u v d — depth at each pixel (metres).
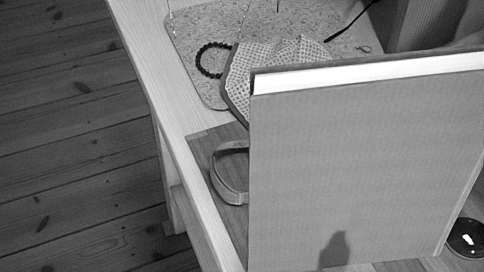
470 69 0.472
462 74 0.463
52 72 1.804
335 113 0.476
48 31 1.917
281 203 0.563
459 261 0.684
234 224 0.711
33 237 1.459
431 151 0.533
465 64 0.476
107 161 1.600
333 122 0.484
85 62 1.832
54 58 1.841
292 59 0.829
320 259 0.659
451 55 0.482
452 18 0.869
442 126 0.508
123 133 1.660
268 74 0.470
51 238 1.458
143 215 1.497
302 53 0.833
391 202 0.589
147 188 1.547
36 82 1.778
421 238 0.652
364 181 0.555
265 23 0.934
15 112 1.706
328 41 0.904
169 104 0.833
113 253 1.432
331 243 0.635
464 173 0.566
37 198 1.528
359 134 0.501
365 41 0.914
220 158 0.772
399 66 0.475
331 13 0.949
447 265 0.681
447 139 0.523
